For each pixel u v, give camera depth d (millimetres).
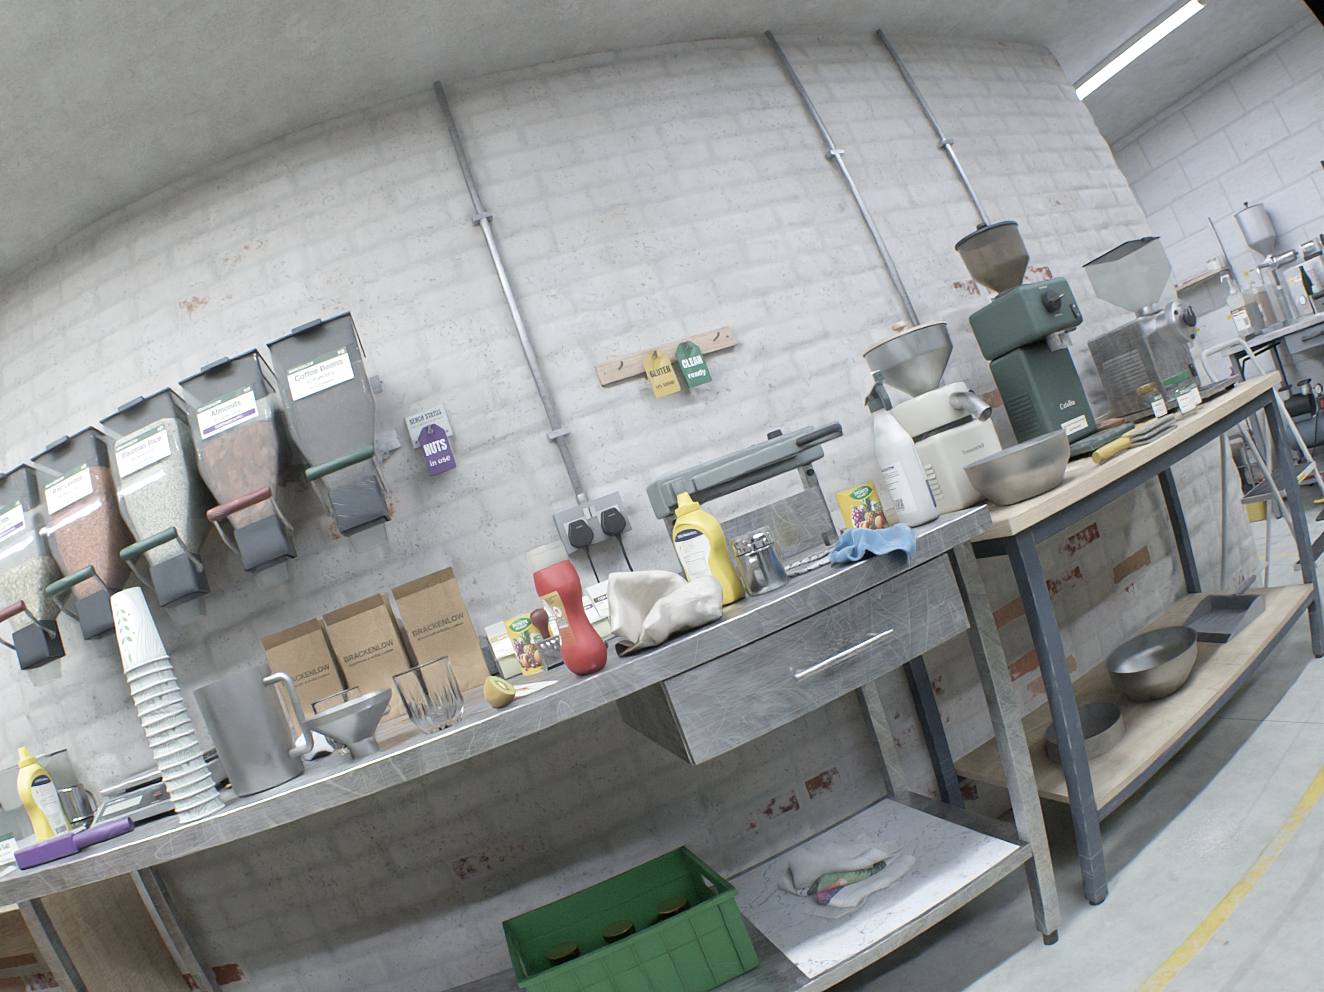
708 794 1696
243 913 1422
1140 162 3503
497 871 1578
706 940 1194
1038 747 1645
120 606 896
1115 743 1442
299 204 1600
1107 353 1895
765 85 1928
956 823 1436
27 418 1388
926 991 1277
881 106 2015
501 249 1704
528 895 1592
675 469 1749
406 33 1431
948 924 1484
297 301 1582
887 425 1292
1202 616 1825
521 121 1747
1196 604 1948
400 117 1678
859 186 1955
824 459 1836
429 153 1685
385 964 1497
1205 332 3579
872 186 1966
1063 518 1287
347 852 1508
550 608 1063
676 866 1477
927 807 1575
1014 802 1237
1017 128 2152
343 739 1000
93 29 871
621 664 1032
